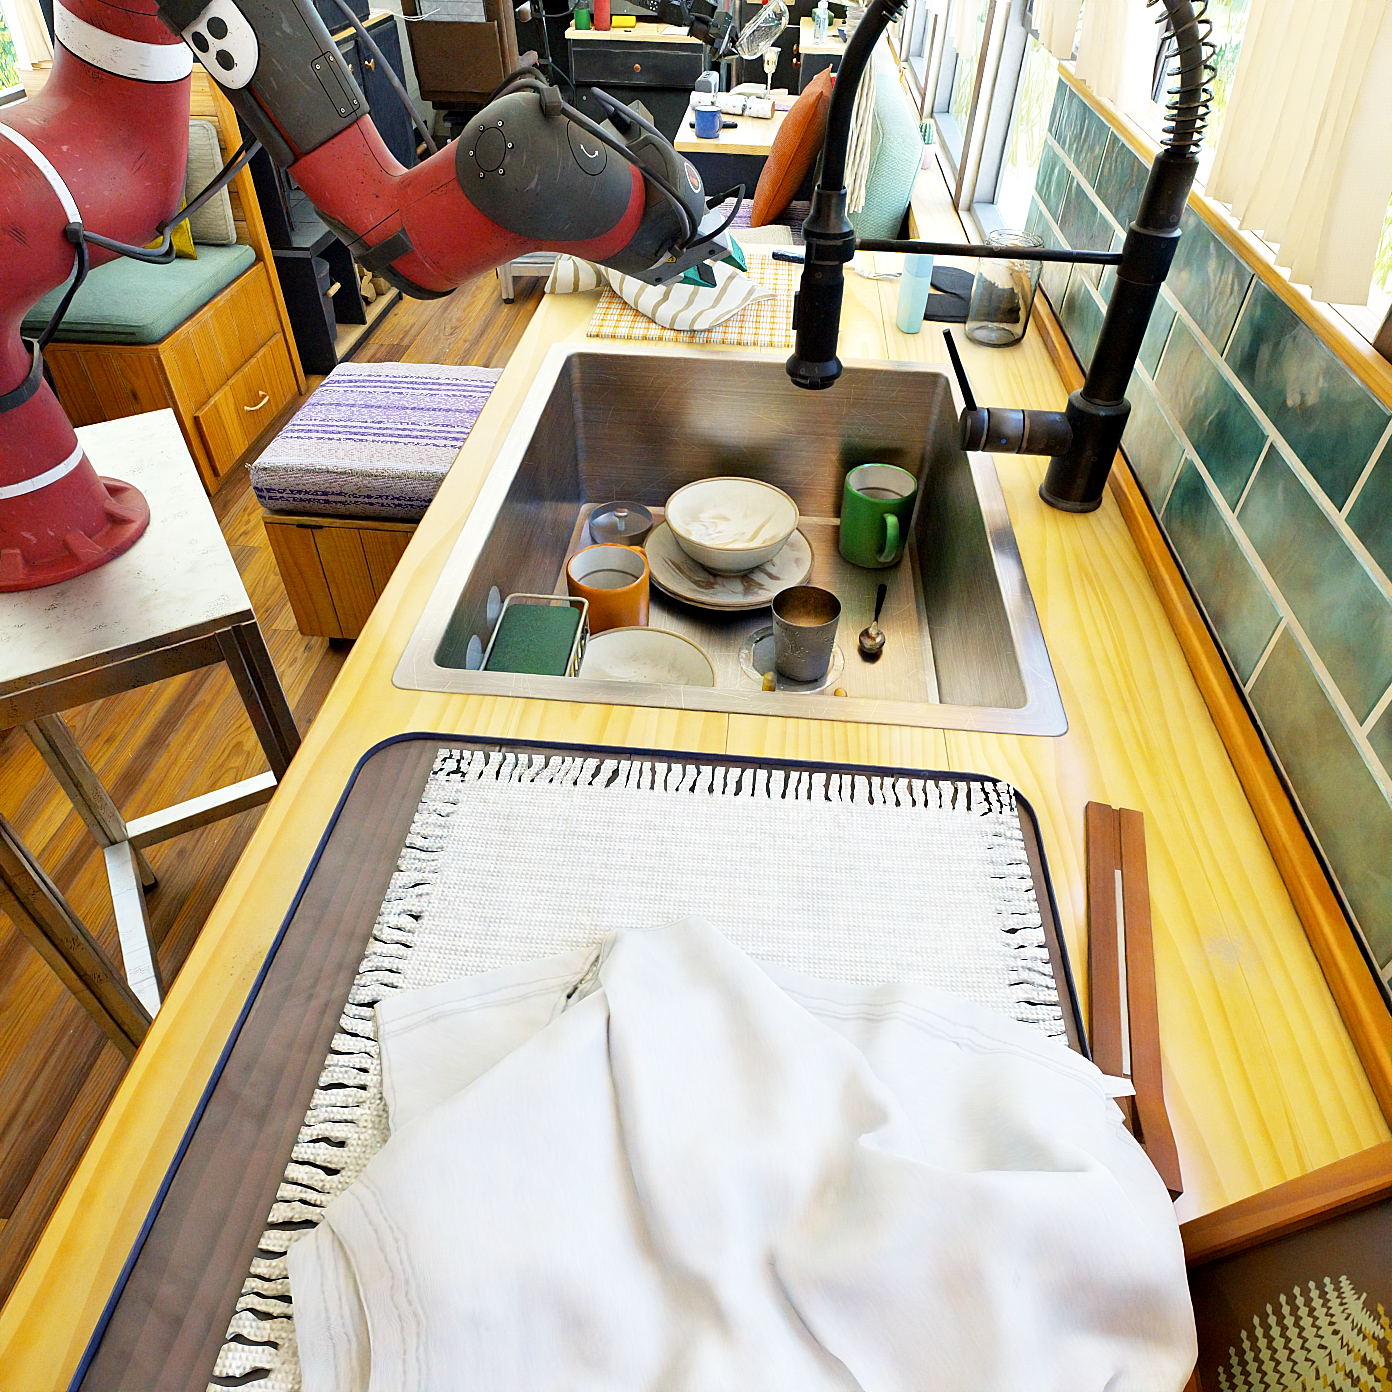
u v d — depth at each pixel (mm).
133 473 1094
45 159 775
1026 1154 367
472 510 837
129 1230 413
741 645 1022
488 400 995
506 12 4091
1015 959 455
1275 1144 451
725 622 1052
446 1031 417
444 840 500
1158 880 564
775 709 661
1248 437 671
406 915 466
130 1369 330
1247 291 687
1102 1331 335
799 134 2542
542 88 621
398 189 684
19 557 932
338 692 667
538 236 669
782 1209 362
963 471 942
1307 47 556
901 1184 341
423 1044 415
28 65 2370
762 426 1128
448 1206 340
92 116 814
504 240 675
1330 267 542
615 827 510
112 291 2335
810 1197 363
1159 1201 371
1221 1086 472
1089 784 619
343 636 2021
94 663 870
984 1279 324
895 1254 332
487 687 671
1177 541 774
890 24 3067
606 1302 330
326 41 648
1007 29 1647
